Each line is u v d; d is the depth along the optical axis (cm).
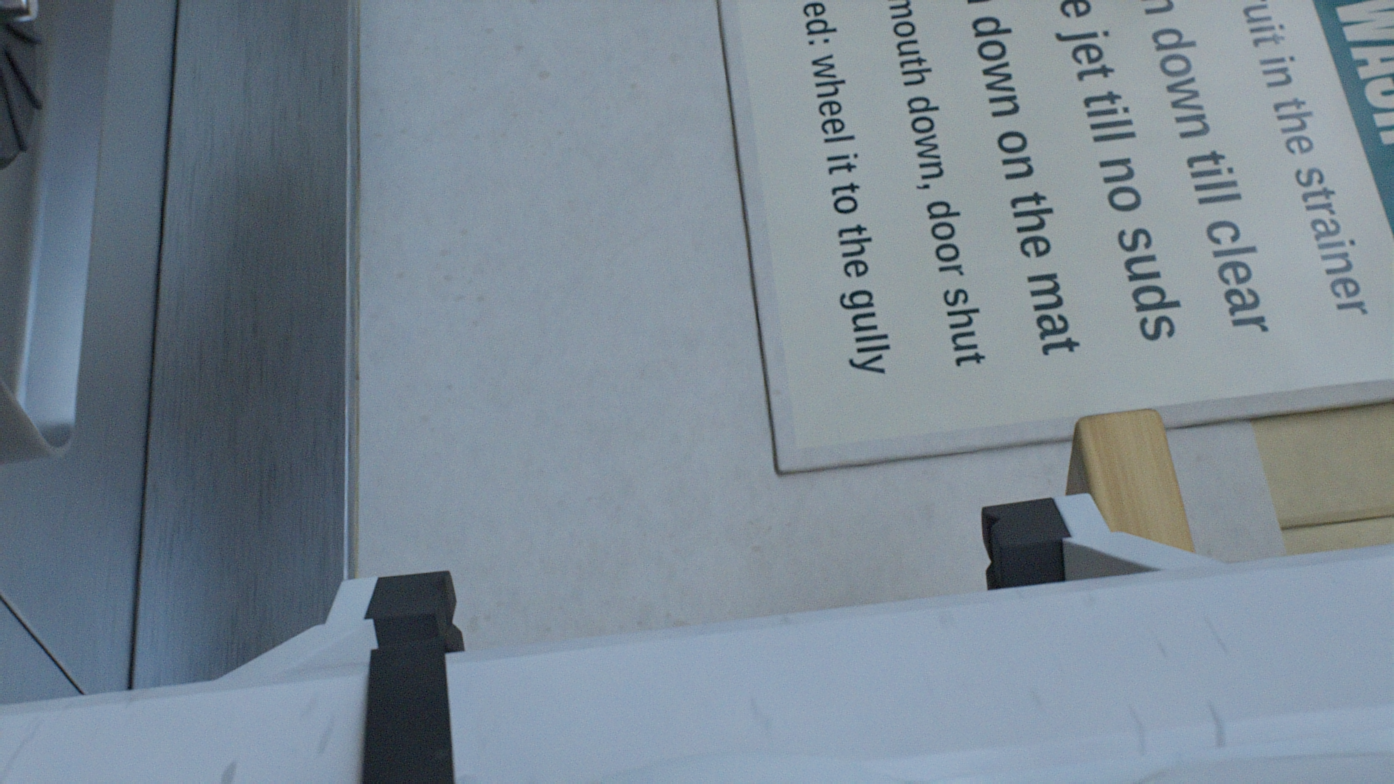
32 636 80.8
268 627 92.1
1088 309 97.9
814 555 93.0
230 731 21.6
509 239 104.3
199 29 112.4
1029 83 105.7
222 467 97.0
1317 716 19.2
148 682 91.2
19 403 78.9
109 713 22.3
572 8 112.4
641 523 94.7
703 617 91.8
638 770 17.0
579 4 112.6
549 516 95.3
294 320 101.2
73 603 85.3
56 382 79.4
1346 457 93.6
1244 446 94.0
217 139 108.0
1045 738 19.4
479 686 21.9
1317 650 20.3
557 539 94.6
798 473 95.3
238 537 94.8
